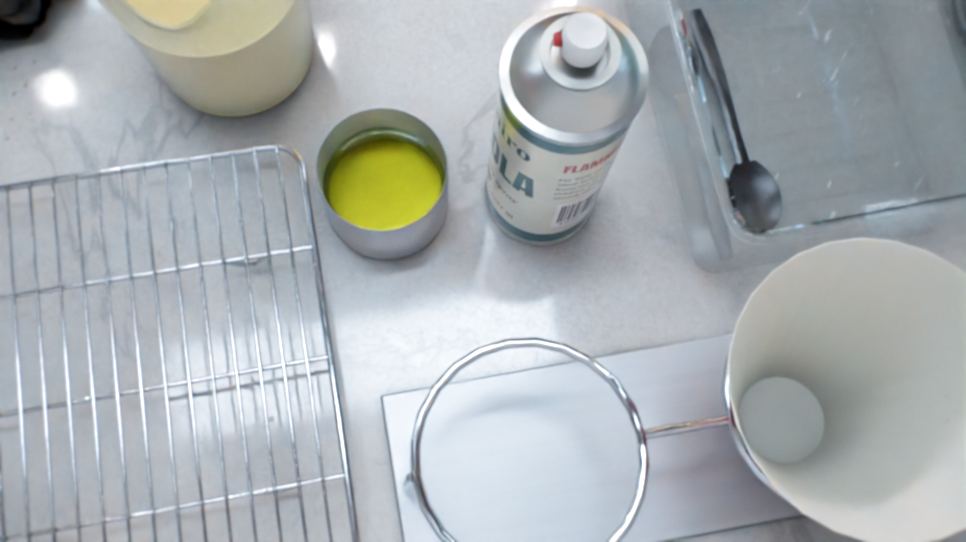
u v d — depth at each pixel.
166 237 0.553
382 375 0.535
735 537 0.517
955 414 0.447
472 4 0.598
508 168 0.471
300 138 0.572
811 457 0.521
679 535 0.513
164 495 0.515
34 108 0.572
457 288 0.550
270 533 0.512
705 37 0.588
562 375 0.534
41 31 0.586
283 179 0.564
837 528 0.398
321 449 0.524
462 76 0.585
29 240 0.551
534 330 0.544
